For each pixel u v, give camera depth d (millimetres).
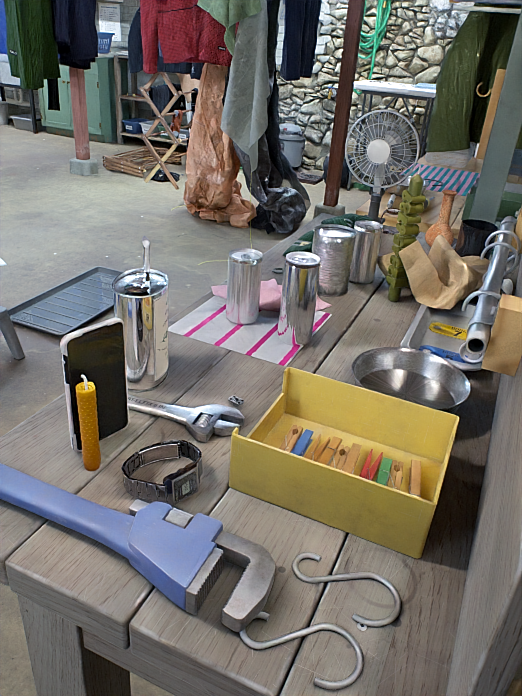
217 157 3877
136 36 4438
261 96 3002
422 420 639
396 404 645
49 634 655
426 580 515
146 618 463
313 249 1033
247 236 4004
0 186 4674
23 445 636
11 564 501
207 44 3131
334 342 898
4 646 1324
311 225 1424
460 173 2154
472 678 328
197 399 736
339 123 4106
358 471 631
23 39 1959
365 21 5407
